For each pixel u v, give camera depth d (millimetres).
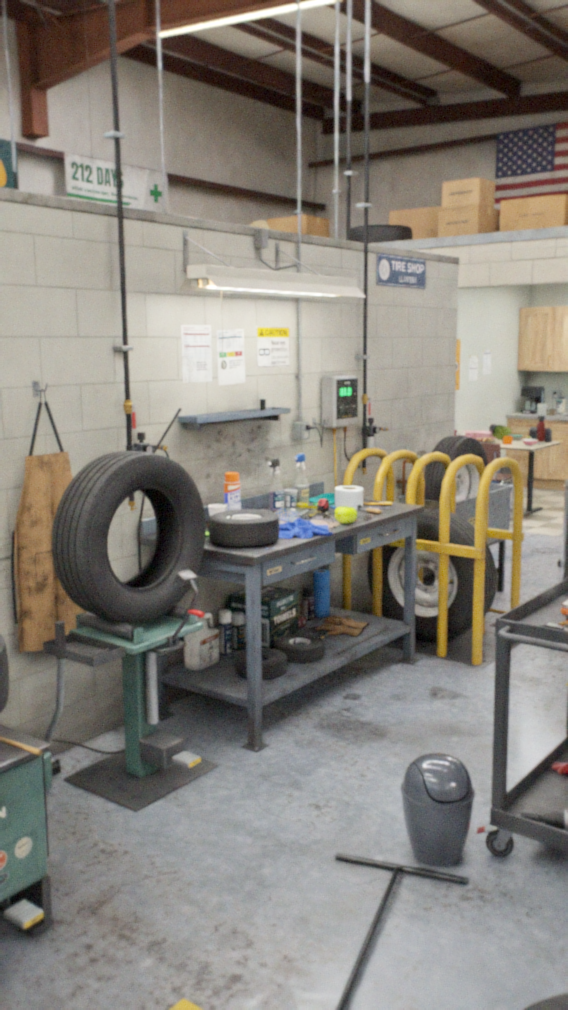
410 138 12331
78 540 3375
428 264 6269
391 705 4566
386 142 12557
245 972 2648
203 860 3216
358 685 4835
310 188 13268
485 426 10753
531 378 11556
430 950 2737
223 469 4765
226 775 3842
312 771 3871
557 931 2823
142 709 3760
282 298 5020
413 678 4929
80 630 3706
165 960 2703
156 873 3141
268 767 3911
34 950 2756
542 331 11046
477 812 3527
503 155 11399
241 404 4830
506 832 3188
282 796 3661
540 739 4168
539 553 7811
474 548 5026
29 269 3693
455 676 4955
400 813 3523
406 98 11554
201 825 3448
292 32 9554
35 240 3702
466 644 5458
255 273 4269
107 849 3293
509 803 3297
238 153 11941
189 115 11180
